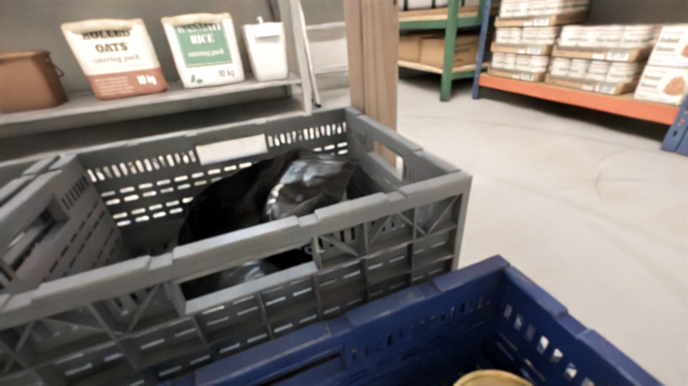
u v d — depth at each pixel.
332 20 2.071
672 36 0.928
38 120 1.729
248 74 1.870
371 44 0.428
